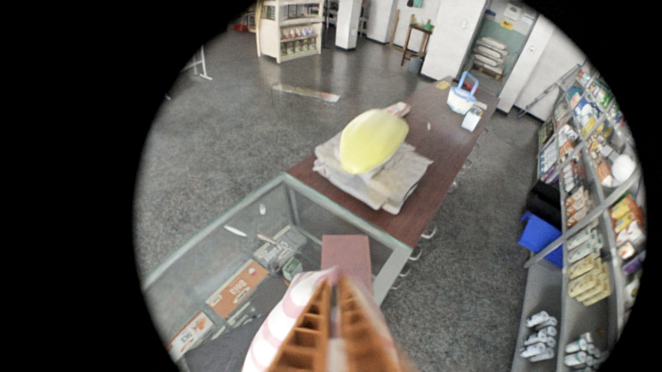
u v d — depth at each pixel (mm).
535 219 1958
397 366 59
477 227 2145
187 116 2272
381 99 3436
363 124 697
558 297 1716
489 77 6109
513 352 1466
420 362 1321
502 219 2300
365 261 623
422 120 1290
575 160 2290
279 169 2052
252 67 3363
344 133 688
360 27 5663
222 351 437
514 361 1345
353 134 675
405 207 827
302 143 2356
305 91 2624
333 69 3869
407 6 5096
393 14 5285
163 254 1332
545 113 4496
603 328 1149
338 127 2687
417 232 766
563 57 3641
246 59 3555
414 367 1297
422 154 1067
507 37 6041
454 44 3905
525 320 1523
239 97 2702
